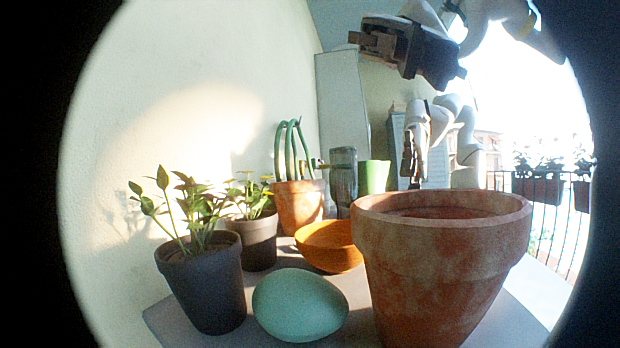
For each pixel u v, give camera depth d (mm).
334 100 1174
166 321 77
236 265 118
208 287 88
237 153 329
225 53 244
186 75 164
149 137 122
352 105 1153
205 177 237
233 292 108
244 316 118
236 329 103
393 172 1879
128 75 58
